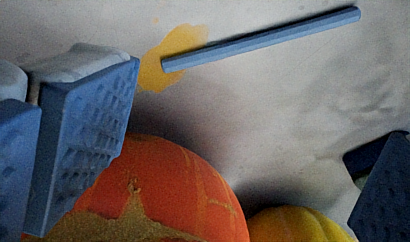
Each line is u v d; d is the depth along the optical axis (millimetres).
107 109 68
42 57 260
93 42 254
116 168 238
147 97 298
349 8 252
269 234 387
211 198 262
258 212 433
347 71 301
